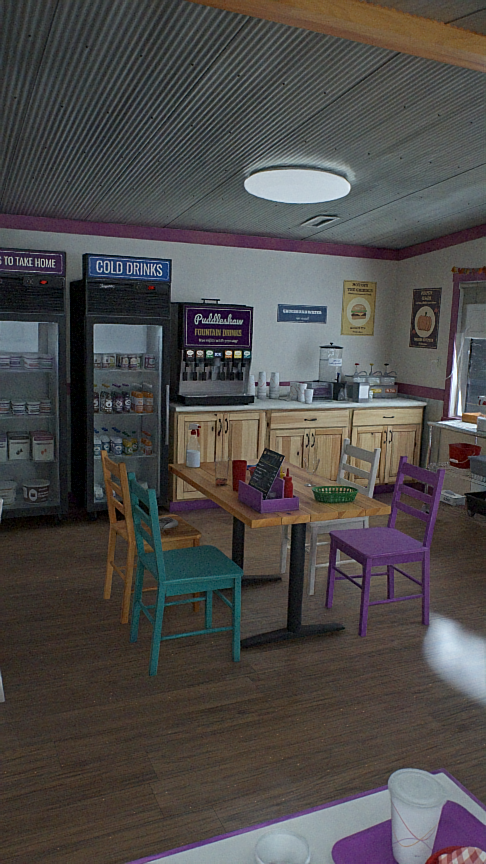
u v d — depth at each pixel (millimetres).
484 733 2673
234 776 2372
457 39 2524
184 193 4749
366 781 2367
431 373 6407
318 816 1178
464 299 5988
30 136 3622
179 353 5517
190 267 5935
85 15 2451
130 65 2844
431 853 1096
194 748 2522
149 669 3034
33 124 3463
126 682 2968
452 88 3081
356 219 5521
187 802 2234
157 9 2408
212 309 5499
